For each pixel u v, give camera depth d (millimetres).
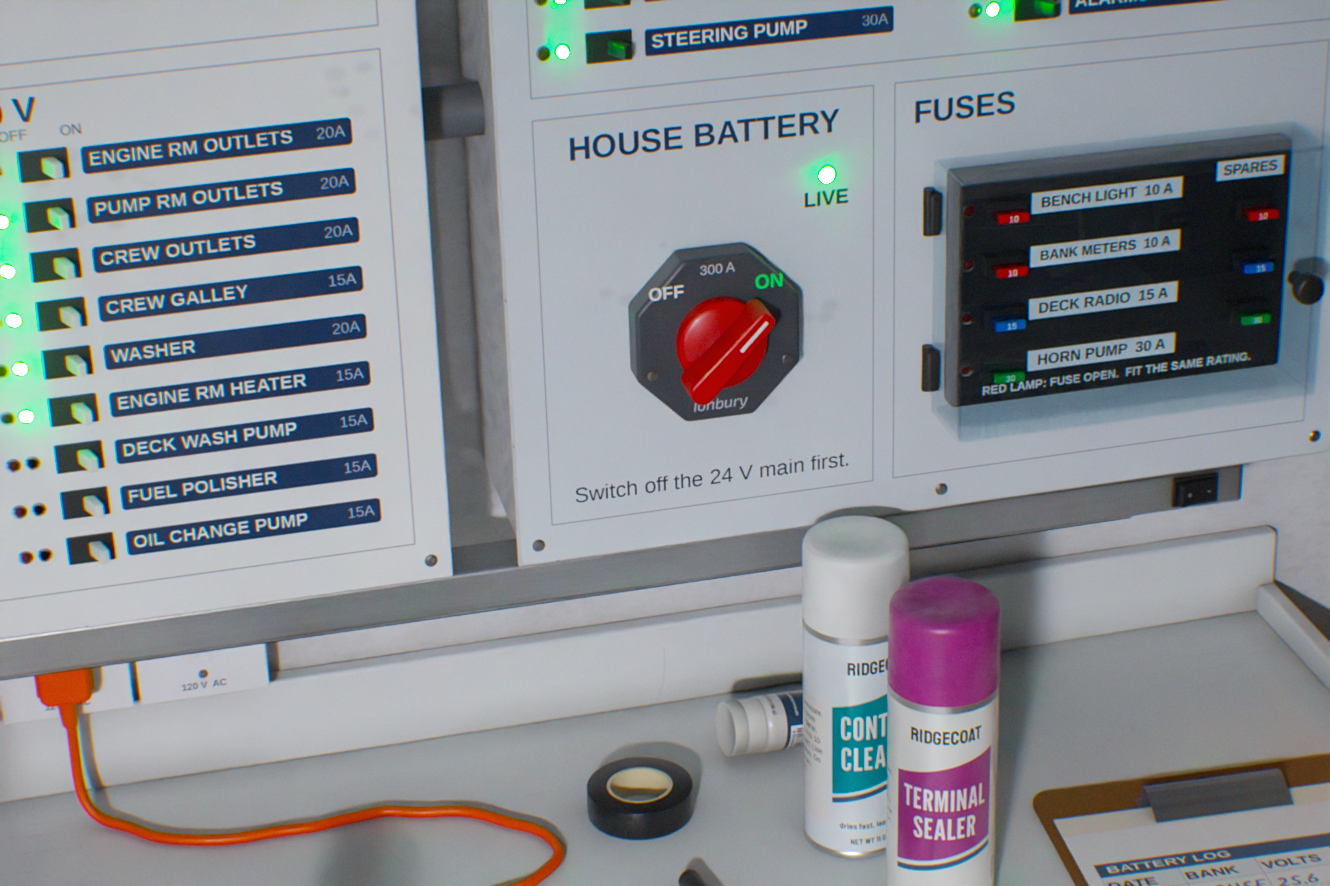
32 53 1454
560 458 1628
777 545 1693
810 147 1589
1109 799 1730
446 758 1803
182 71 1479
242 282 1535
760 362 1600
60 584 1579
